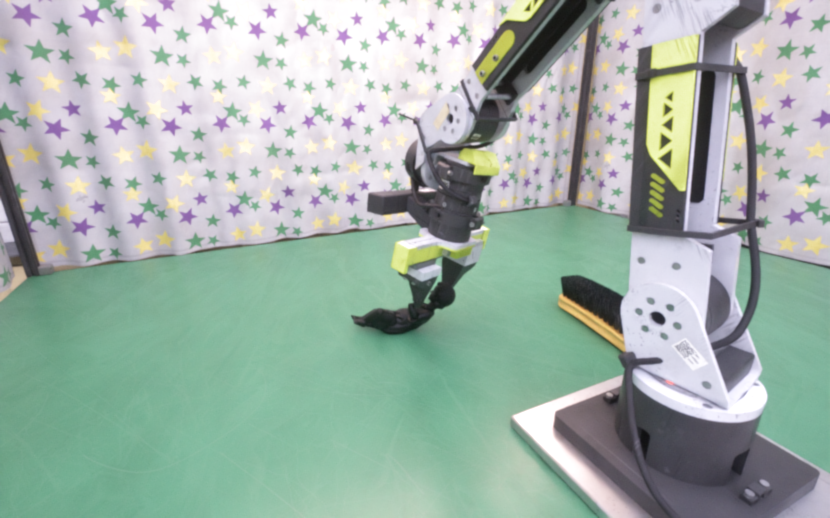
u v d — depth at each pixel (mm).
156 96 820
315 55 934
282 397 452
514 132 1208
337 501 330
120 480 351
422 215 544
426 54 1034
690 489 306
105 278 786
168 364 513
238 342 561
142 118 824
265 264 851
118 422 417
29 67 735
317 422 415
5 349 550
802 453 372
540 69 418
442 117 467
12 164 773
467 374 488
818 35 774
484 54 401
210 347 550
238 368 504
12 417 426
